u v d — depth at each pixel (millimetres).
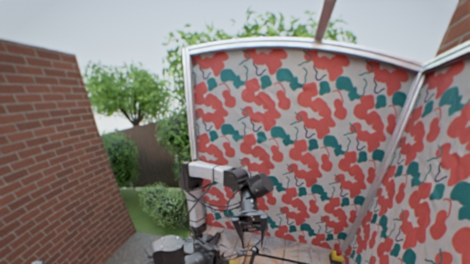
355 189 677
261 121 583
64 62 658
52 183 1042
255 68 424
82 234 1543
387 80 321
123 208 2101
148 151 3200
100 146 1407
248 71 437
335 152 591
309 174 704
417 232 371
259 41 337
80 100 955
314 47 313
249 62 410
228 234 1046
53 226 1168
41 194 971
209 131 662
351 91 396
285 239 1030
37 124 724
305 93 455
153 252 284
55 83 691
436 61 194
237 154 723
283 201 849
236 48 371
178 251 306
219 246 959
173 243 311
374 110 413
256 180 456
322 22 218
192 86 504
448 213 260
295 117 536
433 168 298
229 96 526
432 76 231
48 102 720
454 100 192
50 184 1026
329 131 536
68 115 925
